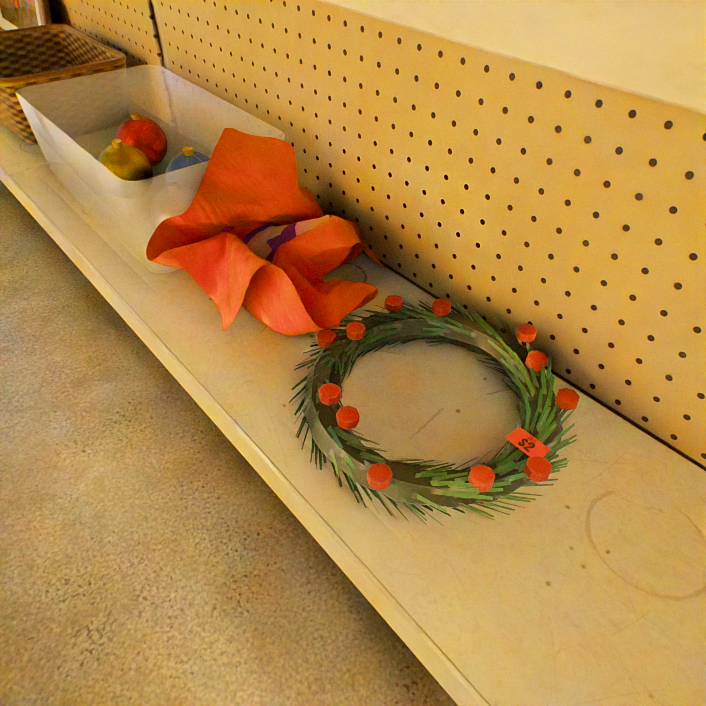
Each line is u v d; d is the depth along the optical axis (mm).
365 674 463
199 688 454
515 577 391
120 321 786
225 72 759
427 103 517
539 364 476
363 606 503
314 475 449
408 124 546
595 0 119
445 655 354
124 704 445
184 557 534
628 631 366
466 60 466
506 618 370
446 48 476
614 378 492
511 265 524
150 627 487
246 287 521
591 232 447
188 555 535
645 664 352
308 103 651
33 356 731
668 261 411
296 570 526
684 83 114
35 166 845
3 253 903
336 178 673
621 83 122
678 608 378
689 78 113
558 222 466
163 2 804
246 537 549
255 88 721
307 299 544
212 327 580
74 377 705
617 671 349
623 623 370
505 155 477
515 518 424
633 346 464
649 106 376
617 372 487
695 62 111
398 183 593
